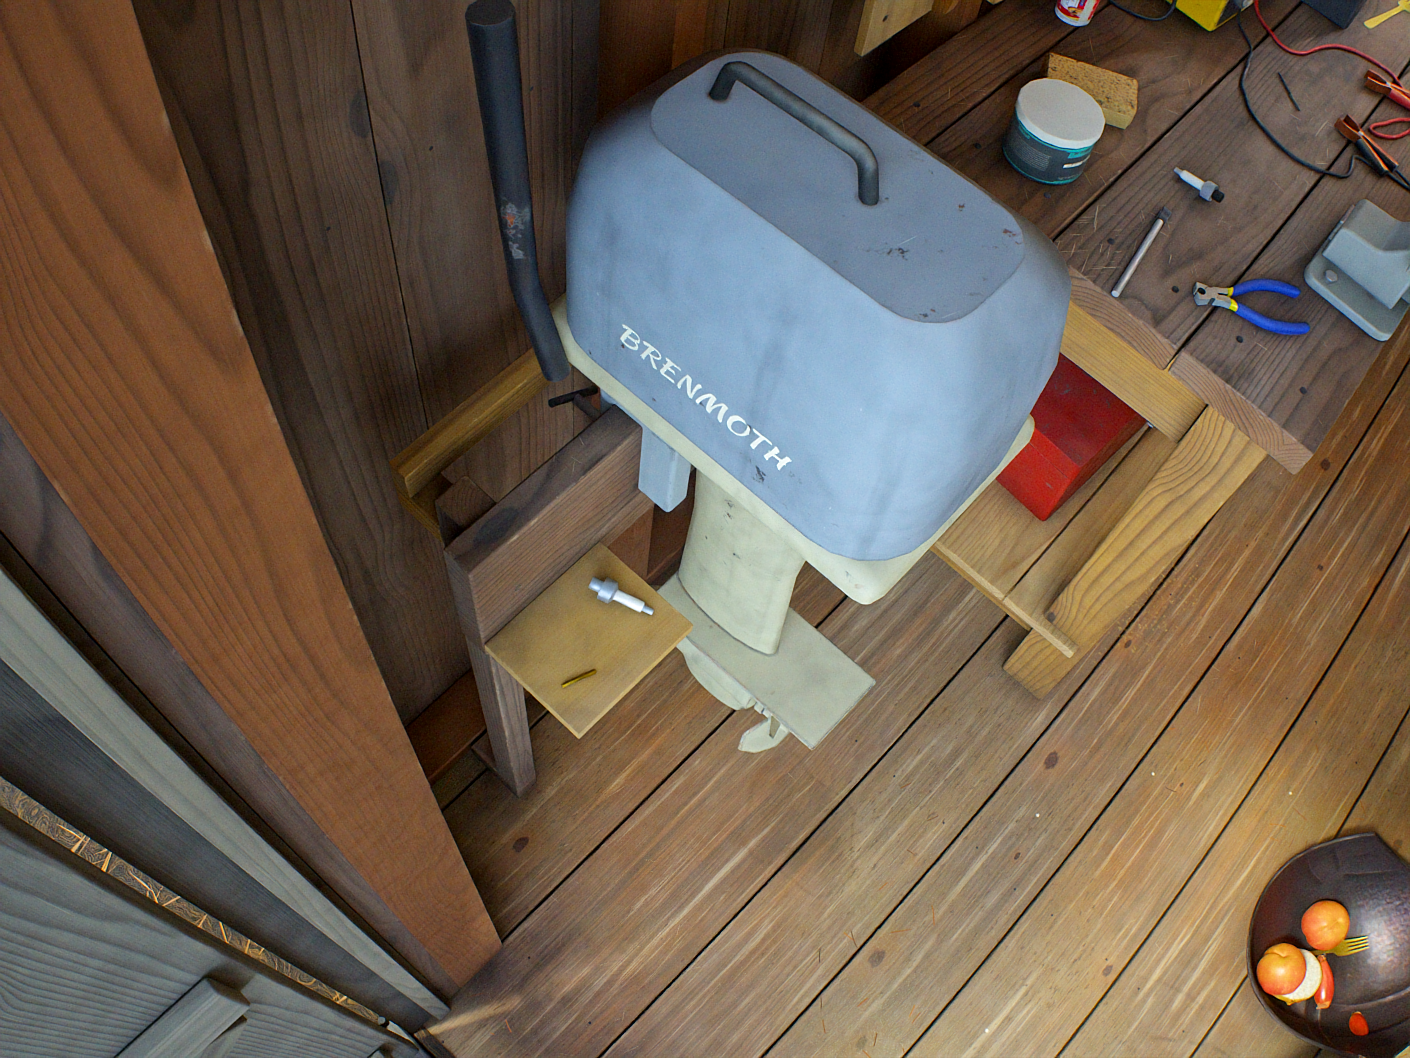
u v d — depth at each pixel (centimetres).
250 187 87.2
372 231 102.7
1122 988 183.0
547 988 178.3
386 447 129.6
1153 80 145.2
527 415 150.8
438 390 130.0
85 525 43.7
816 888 187.8
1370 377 241.3
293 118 85.6
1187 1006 182.0
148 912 65.0
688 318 87.2
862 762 197.3
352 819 89.6
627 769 194.3
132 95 32.2
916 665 205.3
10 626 41.7
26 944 55.4
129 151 33.7
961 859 191.1
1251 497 225.1
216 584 54.0
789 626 149.8
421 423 132.0
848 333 79.4
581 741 195.8
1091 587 172.3
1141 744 201.5
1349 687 208.7
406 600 159.7
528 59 102.3
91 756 54.8
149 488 45.5
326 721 74.0
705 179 82.2
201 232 38.6
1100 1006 181.6
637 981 179.7
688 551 142.1
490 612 116.0
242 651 60.0
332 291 104.1
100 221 34.6
